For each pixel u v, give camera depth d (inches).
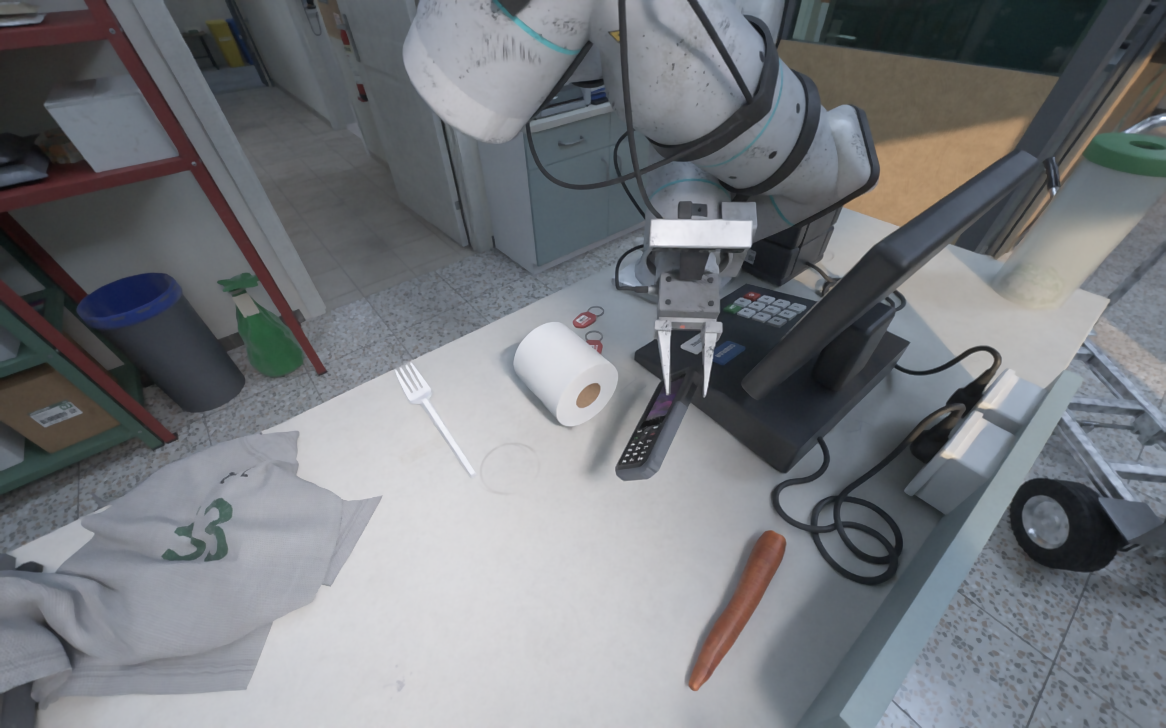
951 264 33.57
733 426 22.01
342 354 80.63
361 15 89.46
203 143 65.05
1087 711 42.13
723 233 15.42
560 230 92.71
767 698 14.99
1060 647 45.92
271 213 74.62
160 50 57.45
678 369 23.87
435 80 11.75
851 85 70.54
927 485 18.78
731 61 11.59
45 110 54.51
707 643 15.65
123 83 50.36
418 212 118.98
